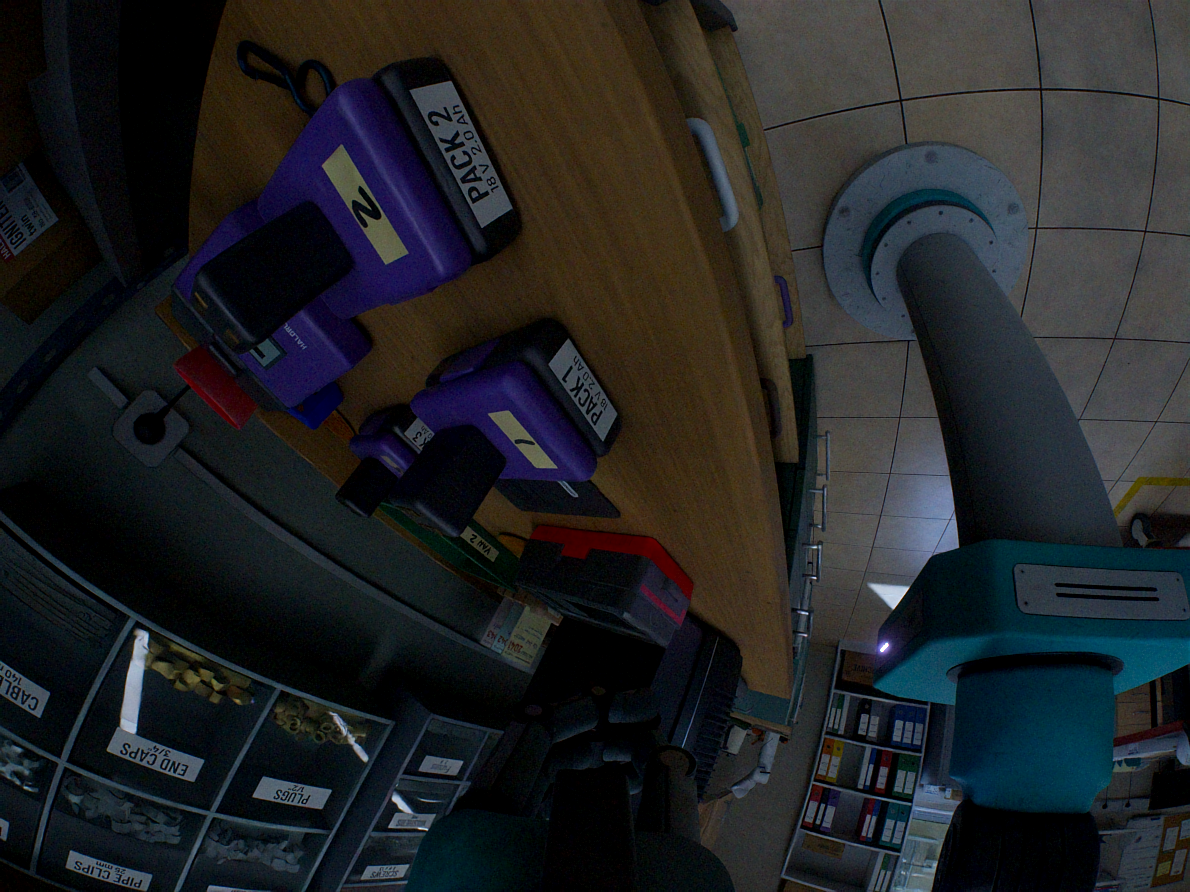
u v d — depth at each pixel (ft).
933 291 1.528
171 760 0.720
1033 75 0.909
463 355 0.628
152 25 0.579
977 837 0.412
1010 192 1.438
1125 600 0.399
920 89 1.397
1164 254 0.927
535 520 1.347
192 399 1.207
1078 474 0.673
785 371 1.858
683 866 0.183
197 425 1.231
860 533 5.045
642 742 0.404
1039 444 0.797
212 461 1.288
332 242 0.365
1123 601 0.402
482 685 2.571
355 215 0.336
